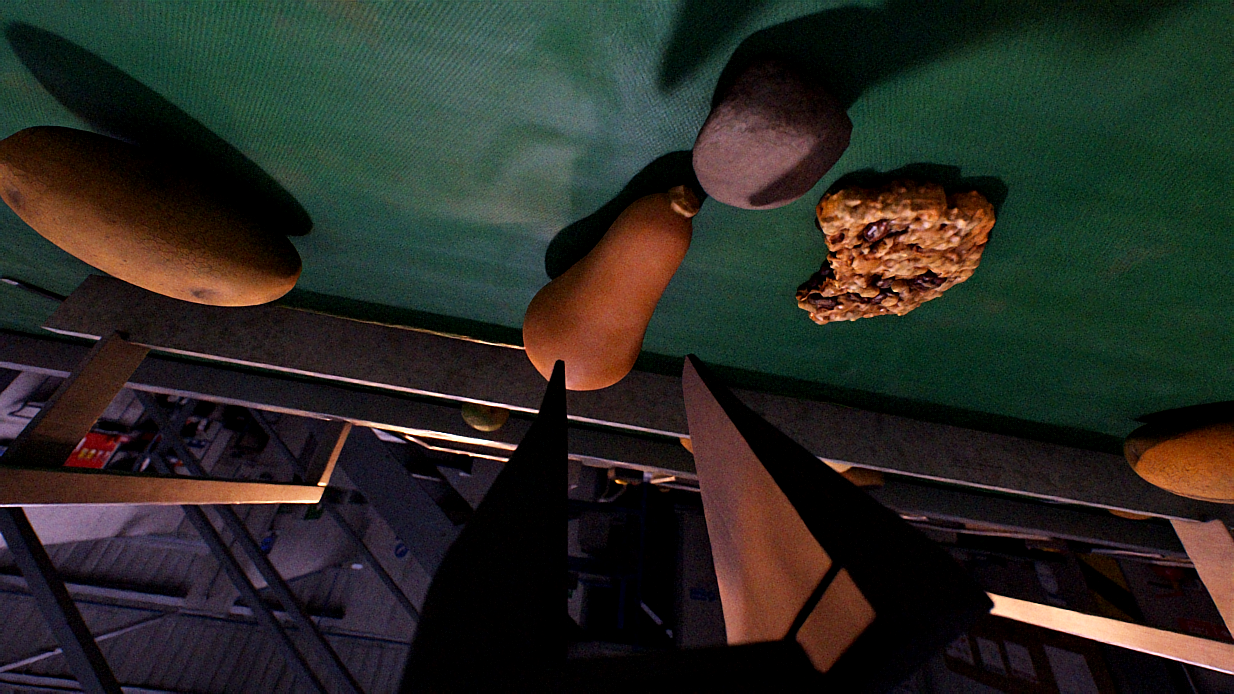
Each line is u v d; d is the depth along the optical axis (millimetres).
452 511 2022
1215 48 85
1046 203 126
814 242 157
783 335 233
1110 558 2296
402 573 3701
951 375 251
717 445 99
